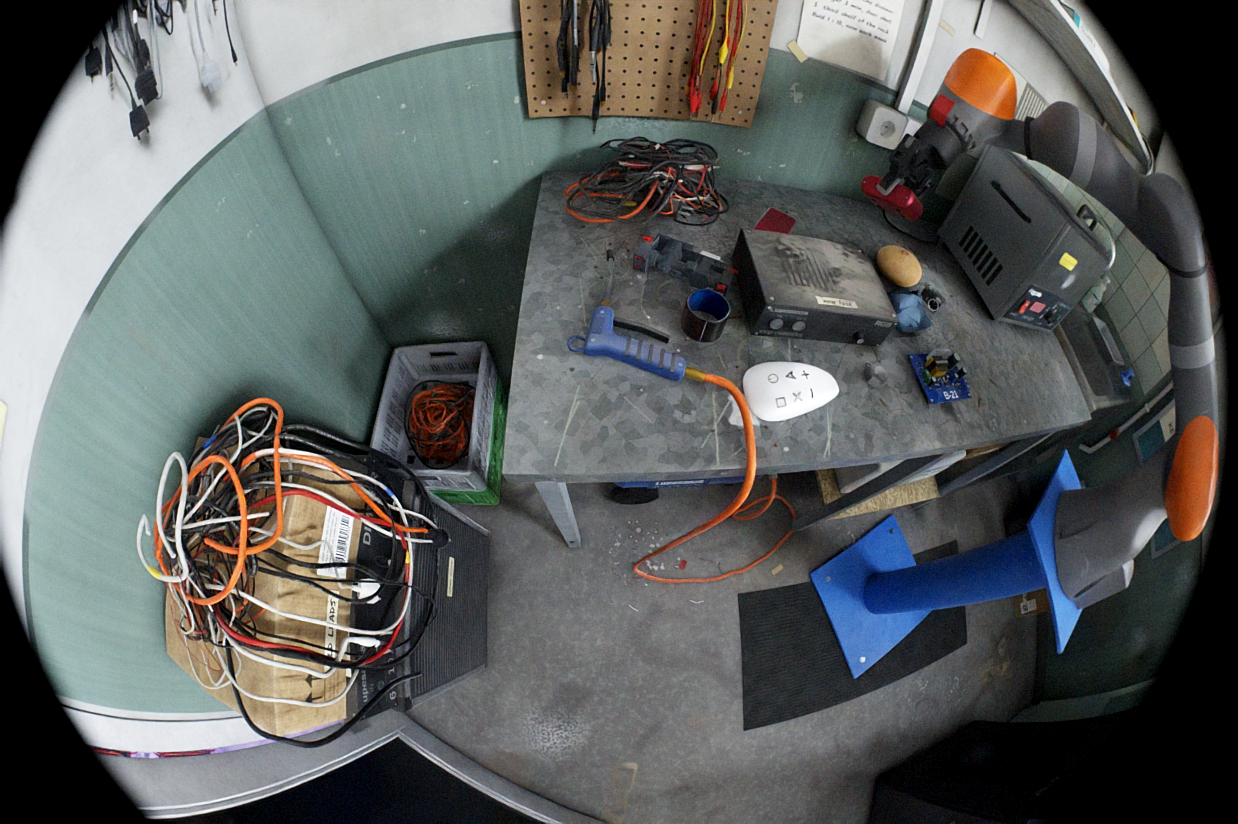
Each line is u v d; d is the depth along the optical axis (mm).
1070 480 388
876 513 1164
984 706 665
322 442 772
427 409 1010
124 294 220
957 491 1183
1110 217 360
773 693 881
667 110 551
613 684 921
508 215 765
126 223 191
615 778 756
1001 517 1100
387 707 412
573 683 921
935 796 341
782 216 556
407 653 482
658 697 899
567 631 1002
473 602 894
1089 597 221
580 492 1218
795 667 919
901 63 379
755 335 476
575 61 437
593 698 898
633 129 600
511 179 686
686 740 821
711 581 1078
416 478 604
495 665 938
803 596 1035
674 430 409
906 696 799
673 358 428
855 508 1015
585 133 606
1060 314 446
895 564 1048
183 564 196
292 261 631
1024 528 941
